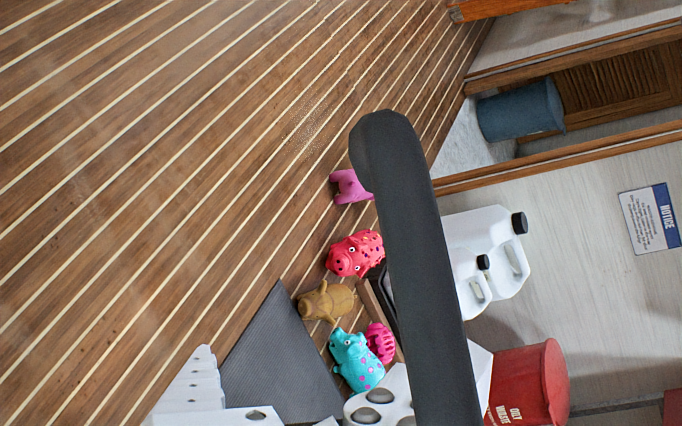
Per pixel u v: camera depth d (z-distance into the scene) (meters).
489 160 3.520
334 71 2.394
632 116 3.741
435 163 2.947
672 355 2.533
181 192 1.667
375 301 2.253
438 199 2.522
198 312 1.635
